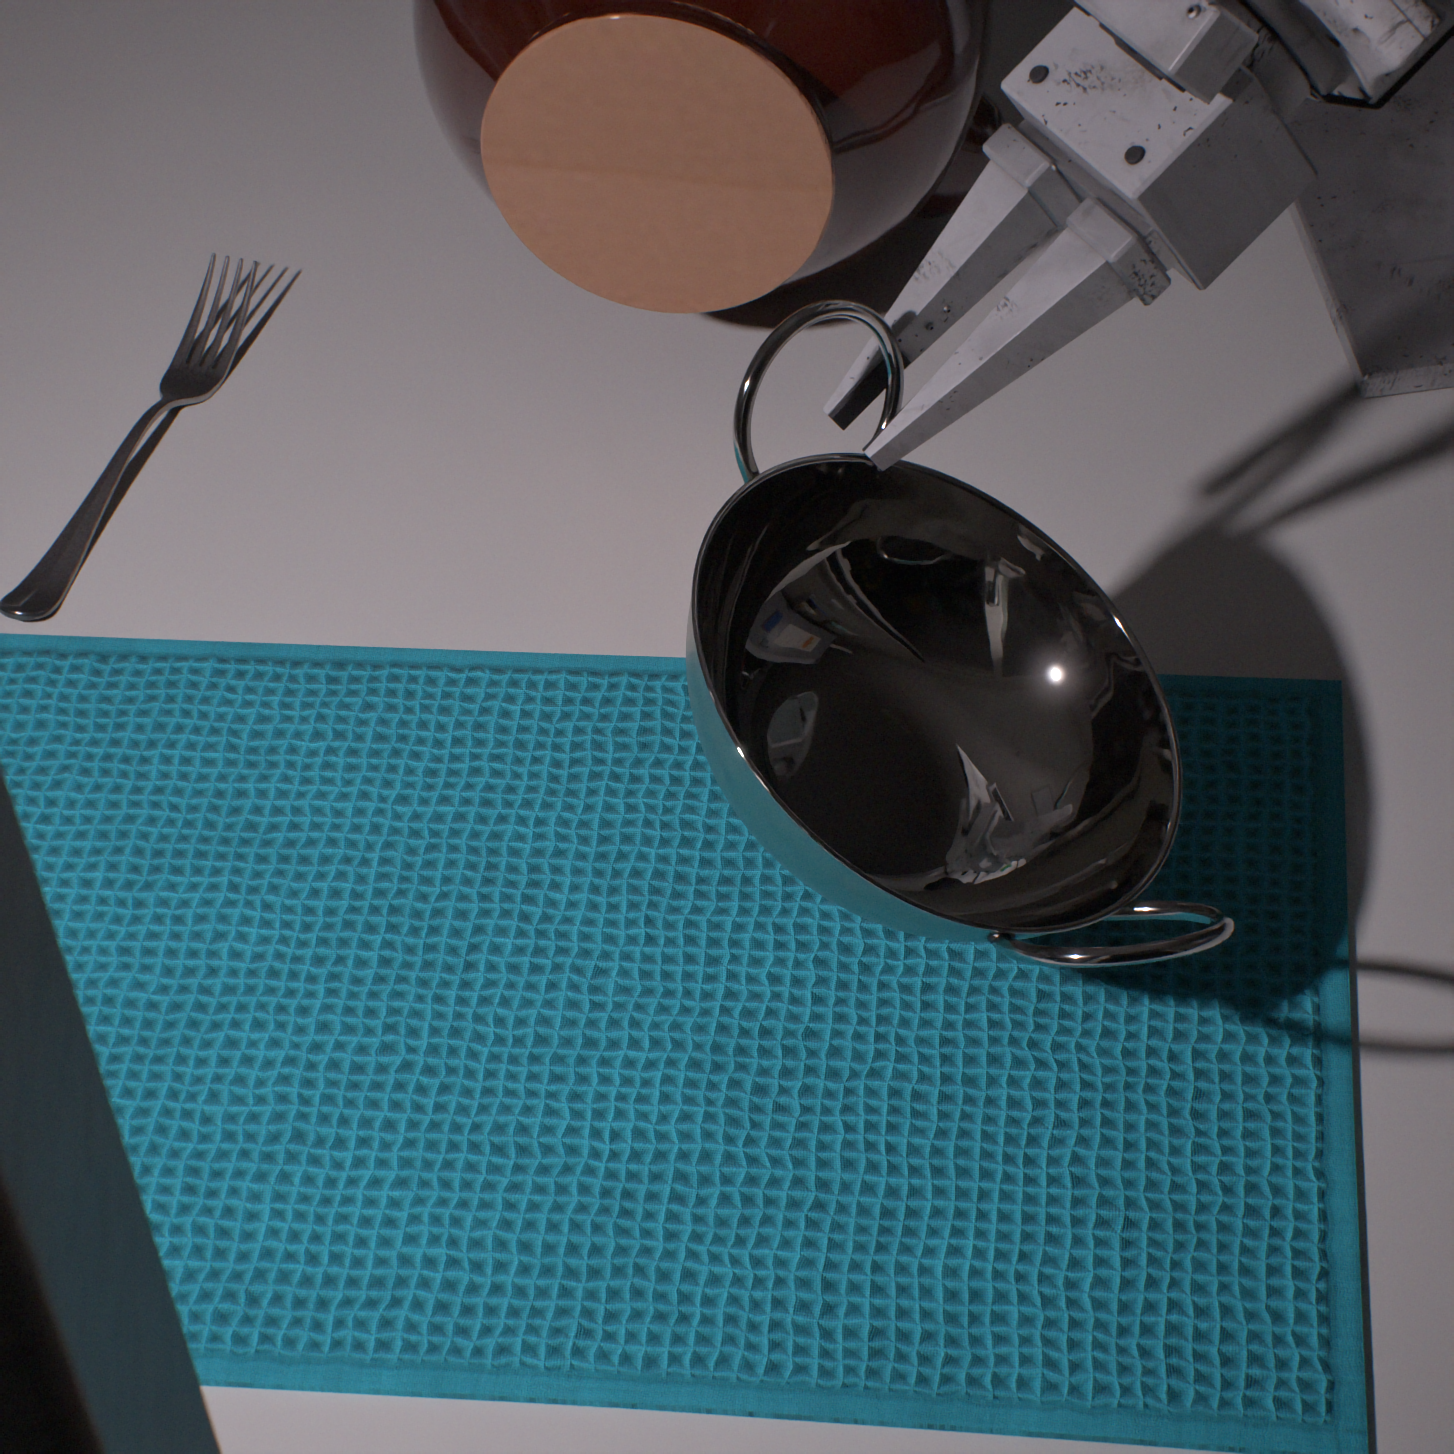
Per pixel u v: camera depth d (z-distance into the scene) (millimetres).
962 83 1253
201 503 1289
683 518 1265
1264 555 1229
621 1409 985
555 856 1140
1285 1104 1045
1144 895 1110
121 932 1129
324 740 1188
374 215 1416
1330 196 1360
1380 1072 1055
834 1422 976
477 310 1365
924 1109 1052
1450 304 1306
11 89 1498
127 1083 1081
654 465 1288
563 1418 984
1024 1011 1078
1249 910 1102
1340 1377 974
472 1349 999
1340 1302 992
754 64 1186
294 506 1285
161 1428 273
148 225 1420
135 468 1307
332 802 1166
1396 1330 988
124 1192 271
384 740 1186
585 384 1326
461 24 1239
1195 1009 1074
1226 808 1136
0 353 1364
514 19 1217
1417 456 1262
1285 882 1110
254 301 1378
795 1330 996
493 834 1149
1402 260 1327
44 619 1248
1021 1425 969
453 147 1298
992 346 1040
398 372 1339
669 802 1155
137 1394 263
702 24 1179
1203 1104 1047
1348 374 1299
